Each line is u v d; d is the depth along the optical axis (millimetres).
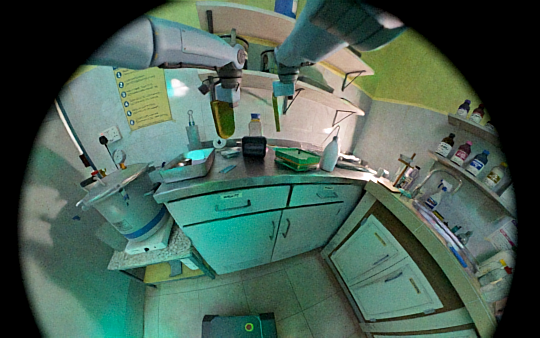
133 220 354
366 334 601
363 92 477
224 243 563
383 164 715
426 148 350
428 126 273
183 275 738
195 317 680
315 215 631
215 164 420
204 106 434
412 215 322
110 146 316
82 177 250
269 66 274
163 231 521
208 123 519
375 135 675
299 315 767
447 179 286
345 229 798
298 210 549
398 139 511
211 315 647
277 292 887
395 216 430
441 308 185
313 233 801
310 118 646
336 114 631
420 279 309
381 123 574
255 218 499
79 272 212
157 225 478
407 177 505
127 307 461
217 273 865
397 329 378
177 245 548
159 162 561
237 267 832
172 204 314
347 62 264
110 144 309
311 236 828
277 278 969
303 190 459
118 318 354
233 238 556
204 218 407
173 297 742
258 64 321
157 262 504
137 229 386
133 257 450
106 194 216
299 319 747
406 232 383
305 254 1150
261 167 409
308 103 554
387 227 484
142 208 376
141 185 346
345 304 815
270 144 713
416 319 288
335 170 508
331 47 50
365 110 607
